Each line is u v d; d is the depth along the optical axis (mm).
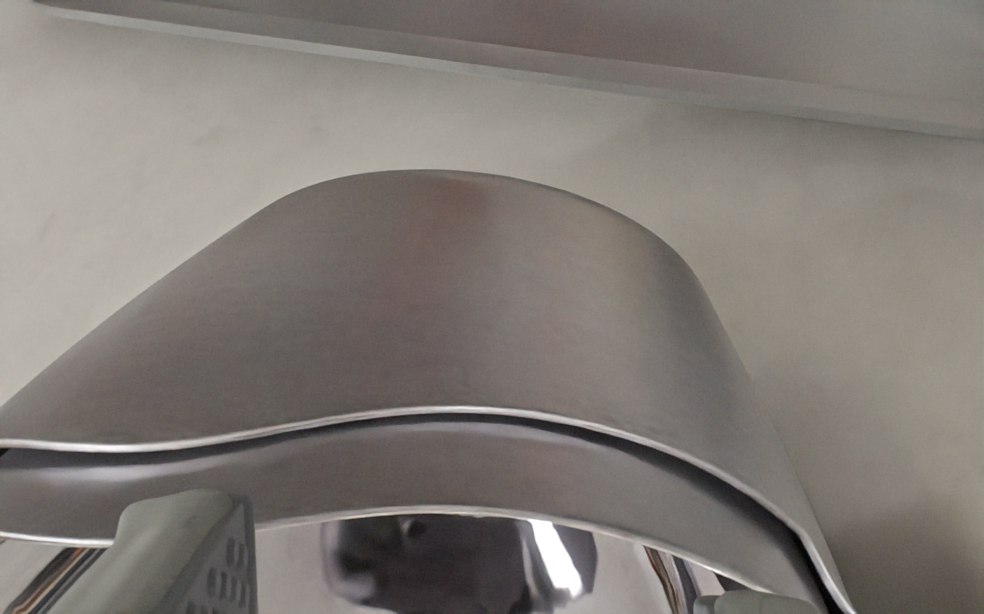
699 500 191
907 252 288
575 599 260
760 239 295
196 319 200
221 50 345
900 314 282
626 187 307
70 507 175
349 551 262
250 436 179
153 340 197
